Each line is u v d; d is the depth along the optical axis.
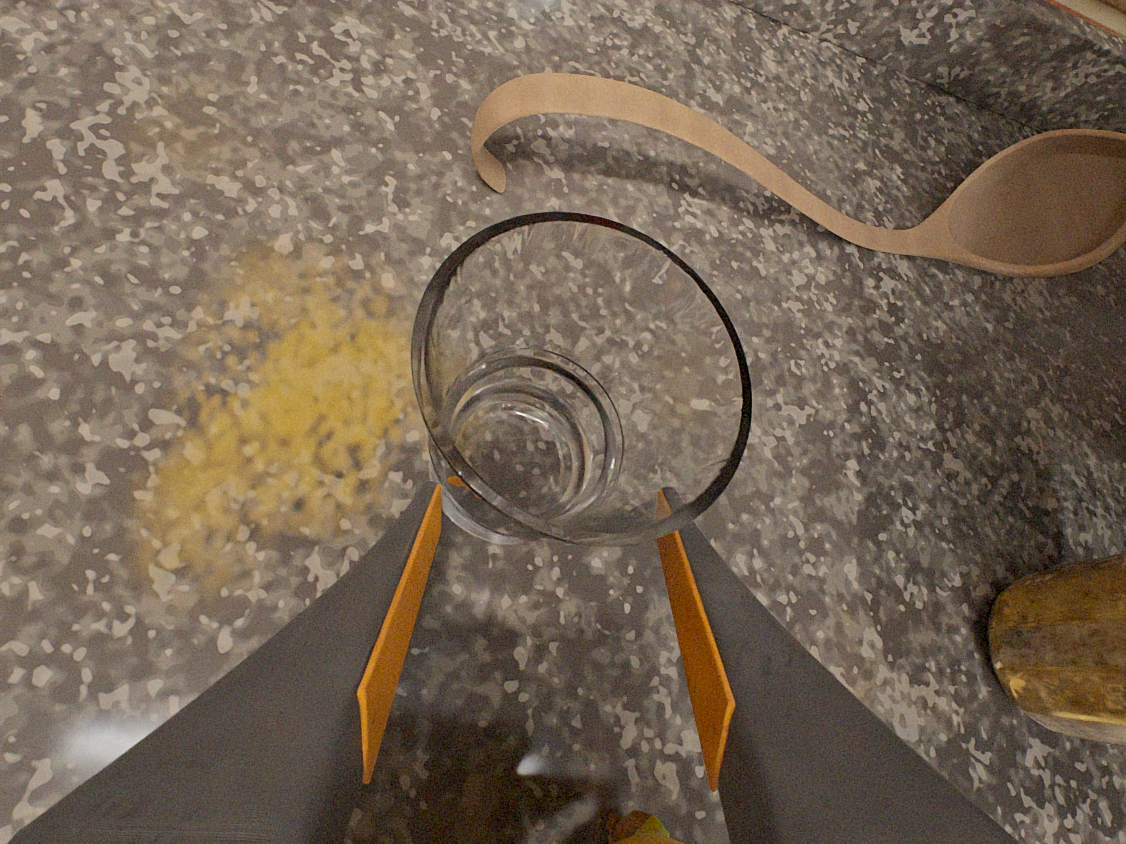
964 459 0.324
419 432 0.239
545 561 0.239
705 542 0.165
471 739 0.212
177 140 0.245
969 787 0.266
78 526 0.196
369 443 0.232
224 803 0.090
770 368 0.302
